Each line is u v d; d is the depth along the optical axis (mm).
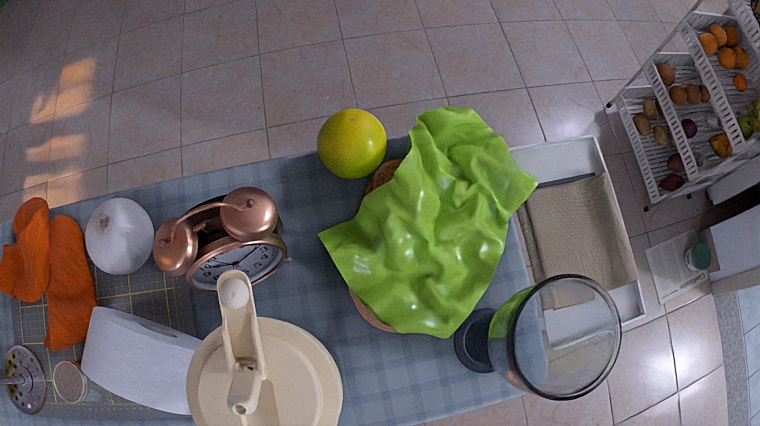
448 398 446
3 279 432
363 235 483
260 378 239
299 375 252
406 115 1502
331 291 478
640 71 1295
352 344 461
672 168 1361
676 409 1209
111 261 415
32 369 421
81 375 371
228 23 1607
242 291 246
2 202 1354
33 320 441
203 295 470
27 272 446
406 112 1506
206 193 505
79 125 1463
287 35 1591
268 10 1629
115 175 1407
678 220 1426
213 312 465
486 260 469
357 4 1646
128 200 446
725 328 1299
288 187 511
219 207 384
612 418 1211
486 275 472
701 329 1300
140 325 372
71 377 369
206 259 371
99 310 348
